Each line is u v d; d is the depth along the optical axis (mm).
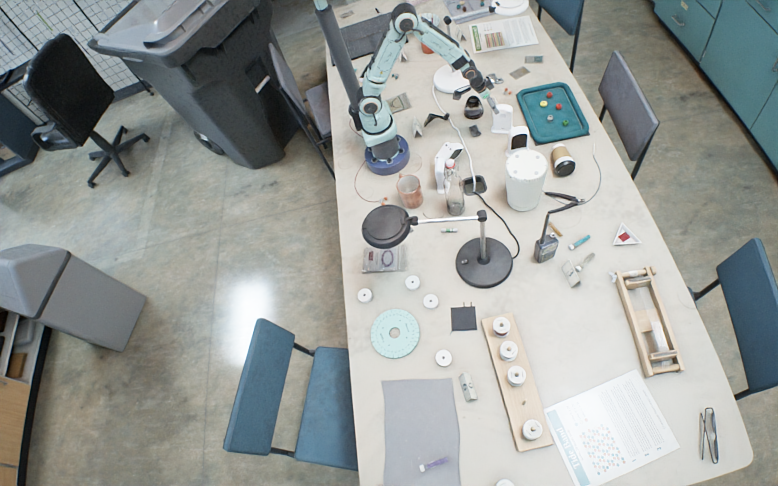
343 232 1449
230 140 2488
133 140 3190
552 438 995
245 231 2540
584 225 1246
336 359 1515
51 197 3284
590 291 1147
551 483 947
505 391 1059
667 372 996
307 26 3513
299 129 2874
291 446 1853
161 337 2312
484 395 1085
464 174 1445
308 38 3412
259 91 2416
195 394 2090
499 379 1077
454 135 1541
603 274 1161
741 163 1968
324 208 2478
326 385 1477
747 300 1038
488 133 1507
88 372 2319
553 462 968
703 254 1809
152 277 2547
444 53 1168
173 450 1968
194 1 1796
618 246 1188
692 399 950
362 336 1246
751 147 1994
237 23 1986
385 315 1251
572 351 1083
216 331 2243
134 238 2760
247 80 2245
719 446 882
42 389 2343
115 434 2082
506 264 1224
